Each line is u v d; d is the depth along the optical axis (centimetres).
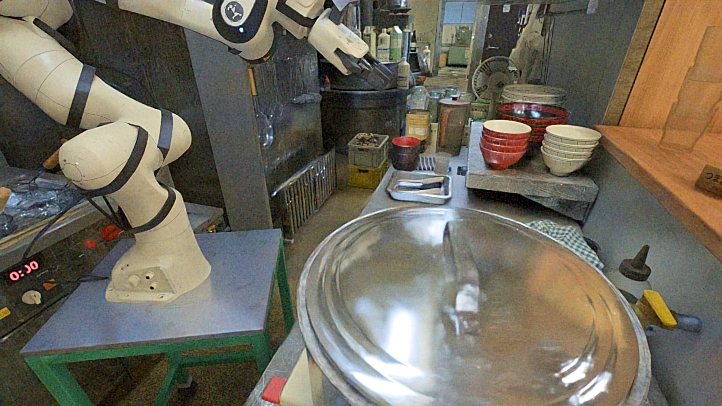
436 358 23.8
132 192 61.5
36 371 65.3
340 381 23.6
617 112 86.4
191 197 189.5
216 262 85.8
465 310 26.4
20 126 139.1
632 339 25.9
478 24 465.9
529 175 88.4
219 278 80.4
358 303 28.5
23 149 141.2
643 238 62.1
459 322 25.9
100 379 110.2
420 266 31.9
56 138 152.2
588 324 26.6
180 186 188.0
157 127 65.0
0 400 84.9
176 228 71.3
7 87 133.5
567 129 89.4
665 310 43.9
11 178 119.2
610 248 73.8
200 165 175.8
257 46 63.8
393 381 22.8
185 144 71.8
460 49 1062.2
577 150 80.7
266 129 199.2
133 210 65.1
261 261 86.1
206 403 126.9
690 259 49.5
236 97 144.0
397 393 22.3
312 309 28.8
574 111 111.8
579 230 88.3
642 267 51.5
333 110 324.4
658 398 48.7
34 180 109.2
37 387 92.6
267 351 70.6
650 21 76.2
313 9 60.5
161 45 148.8
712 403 42.1
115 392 130.8
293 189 213.8
